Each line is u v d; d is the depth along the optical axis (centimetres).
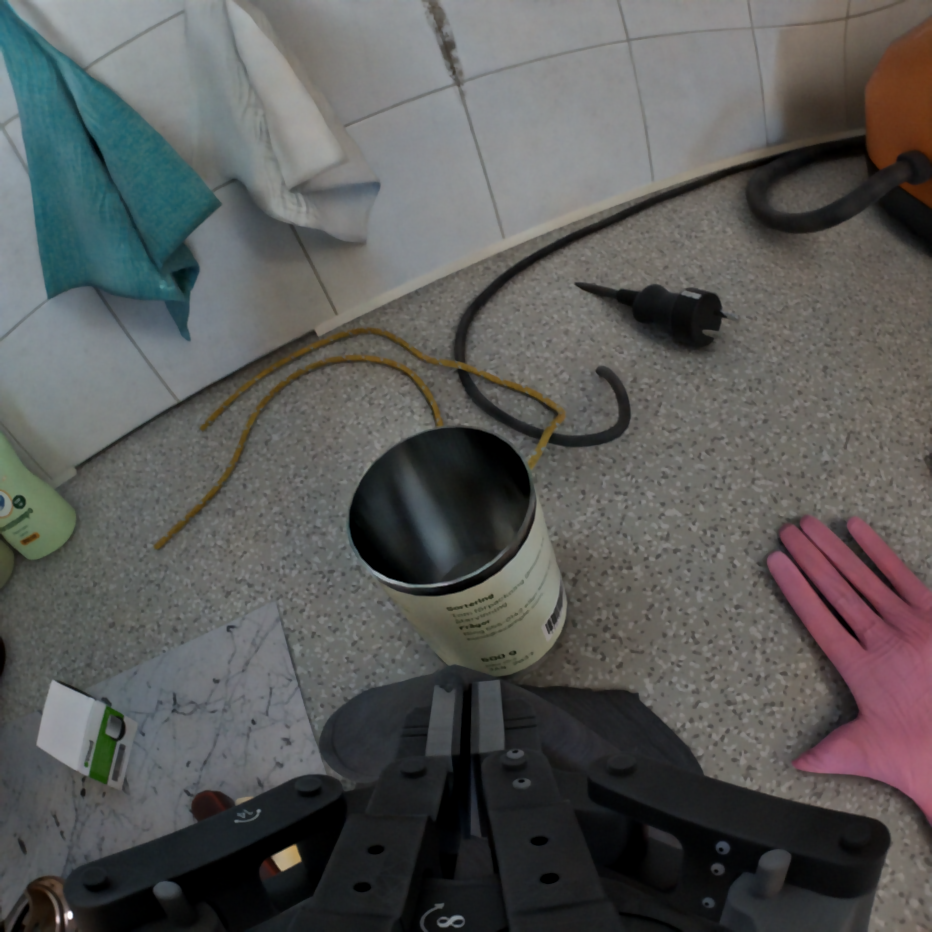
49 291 34.6
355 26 34.5
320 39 34.4
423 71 39.0
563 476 37.0
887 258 41.2
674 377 39.3
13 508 40.3
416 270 50.9
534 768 10.6
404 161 43.8
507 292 48.3
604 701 28.2
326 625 35.0
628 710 27.9
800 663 26.9
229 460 45.1
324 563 37.6
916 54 31.1
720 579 30.8
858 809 21.3
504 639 27.1
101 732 30.2
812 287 41.1
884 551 27.8
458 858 10.8
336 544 38.2
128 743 32.3
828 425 34.2
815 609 27.3
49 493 43.2
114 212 31.8
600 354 42.0
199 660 35.4
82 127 27.8
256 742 31.4
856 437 33.1
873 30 44.4
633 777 9.8
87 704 30.1
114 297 41.8
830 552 28.9
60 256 33.9
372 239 47.5
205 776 30.7
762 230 46.2
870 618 25.7
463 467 29.1
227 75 30.5
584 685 29.5
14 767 32.9
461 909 7.1
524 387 41.3
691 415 37.2
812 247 43.7
